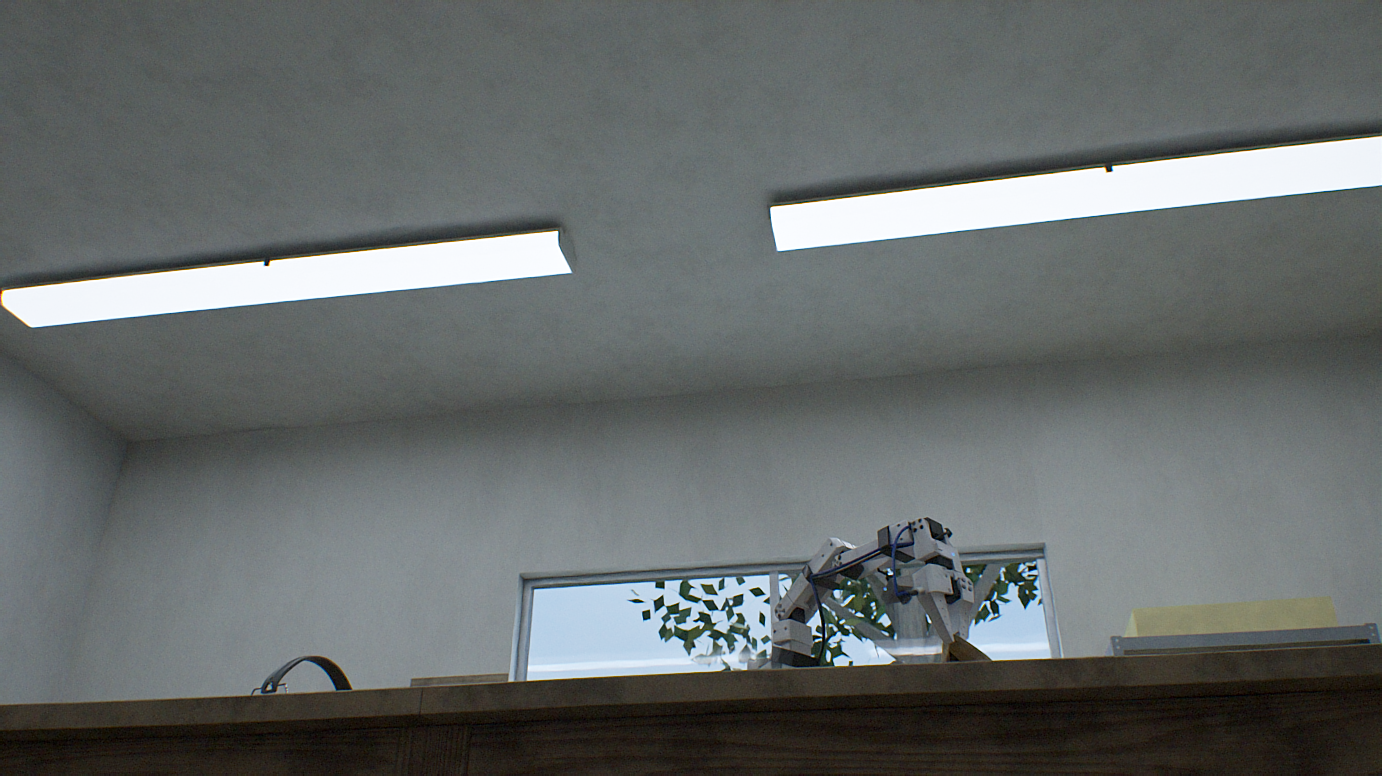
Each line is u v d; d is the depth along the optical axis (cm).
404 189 438.2
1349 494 494.3
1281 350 531.2
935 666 122.8
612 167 425.7
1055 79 386.7
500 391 577.3
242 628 561.5
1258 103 396.4
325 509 585.0
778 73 383.9
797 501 539.1
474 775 131.5
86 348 542.8
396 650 540.9
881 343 534.8
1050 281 490.2
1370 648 115.8
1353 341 526.8
